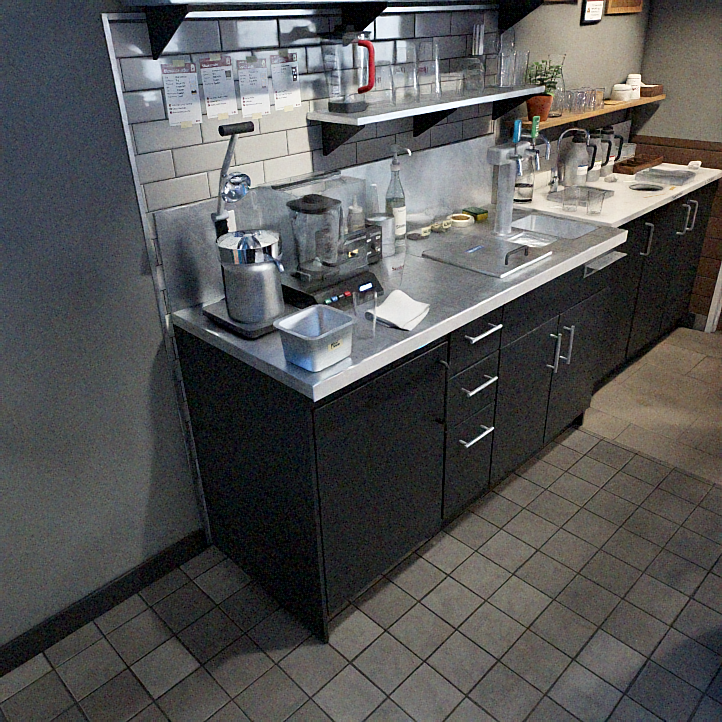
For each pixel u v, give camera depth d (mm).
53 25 1487
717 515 2443
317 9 1965
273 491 1871
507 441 2440
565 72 3037
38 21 1464
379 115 1969
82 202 1657
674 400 3156
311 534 1797
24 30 1451
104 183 1681
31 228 1591
